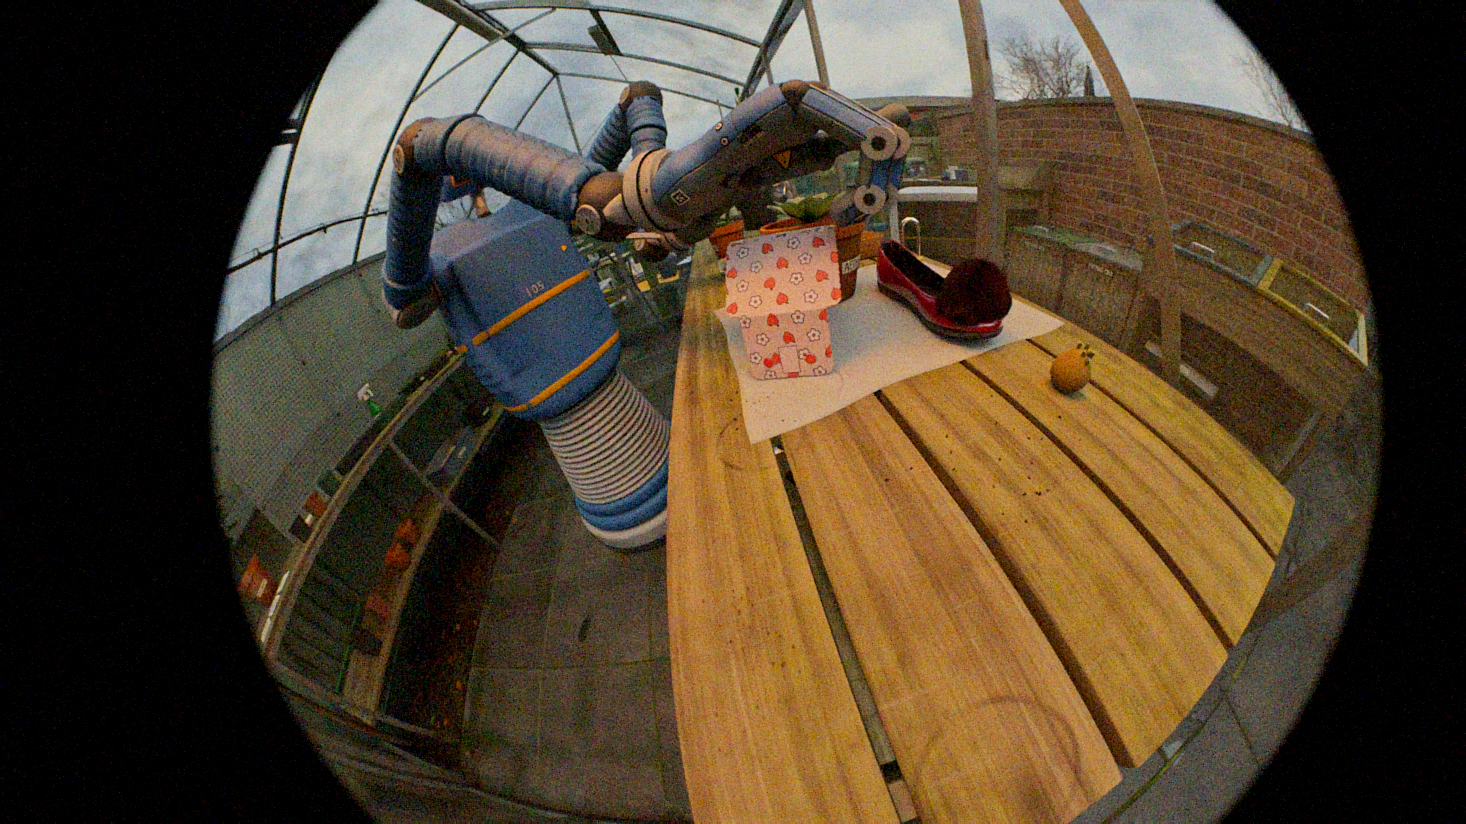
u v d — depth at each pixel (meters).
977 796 0.069
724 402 0.318
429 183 0.249
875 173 0.201
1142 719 0.061
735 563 0.185
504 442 1.938
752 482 0.233
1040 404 0.232
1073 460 0.192
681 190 0.224
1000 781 0.071
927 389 0.274
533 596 0.970
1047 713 0.086
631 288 2.481
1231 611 0.066
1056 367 0.227
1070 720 0.079
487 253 0.530
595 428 0.891
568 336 0.771
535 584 1.013
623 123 0.553
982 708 0.099
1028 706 0.092
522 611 0.916
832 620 0.517
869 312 0.414
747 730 0.112
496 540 1.220
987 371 0.277
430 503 0.990
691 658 0.143
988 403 0.246
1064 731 0.076
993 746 0.084
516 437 1.964
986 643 0.122
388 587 0.615
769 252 0.294
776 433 0.268
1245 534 0.088
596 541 1.156
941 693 0.110
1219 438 0.145
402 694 0.479
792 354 0.311
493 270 0.557
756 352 0.315
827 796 0.084
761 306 0.294
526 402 0.707
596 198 0.255
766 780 0.092
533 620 0.887
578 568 1.062
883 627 0.142
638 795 0.457
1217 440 0.145
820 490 0.216
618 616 0.898
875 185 0.207
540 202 0.255
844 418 0.267
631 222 0.275
